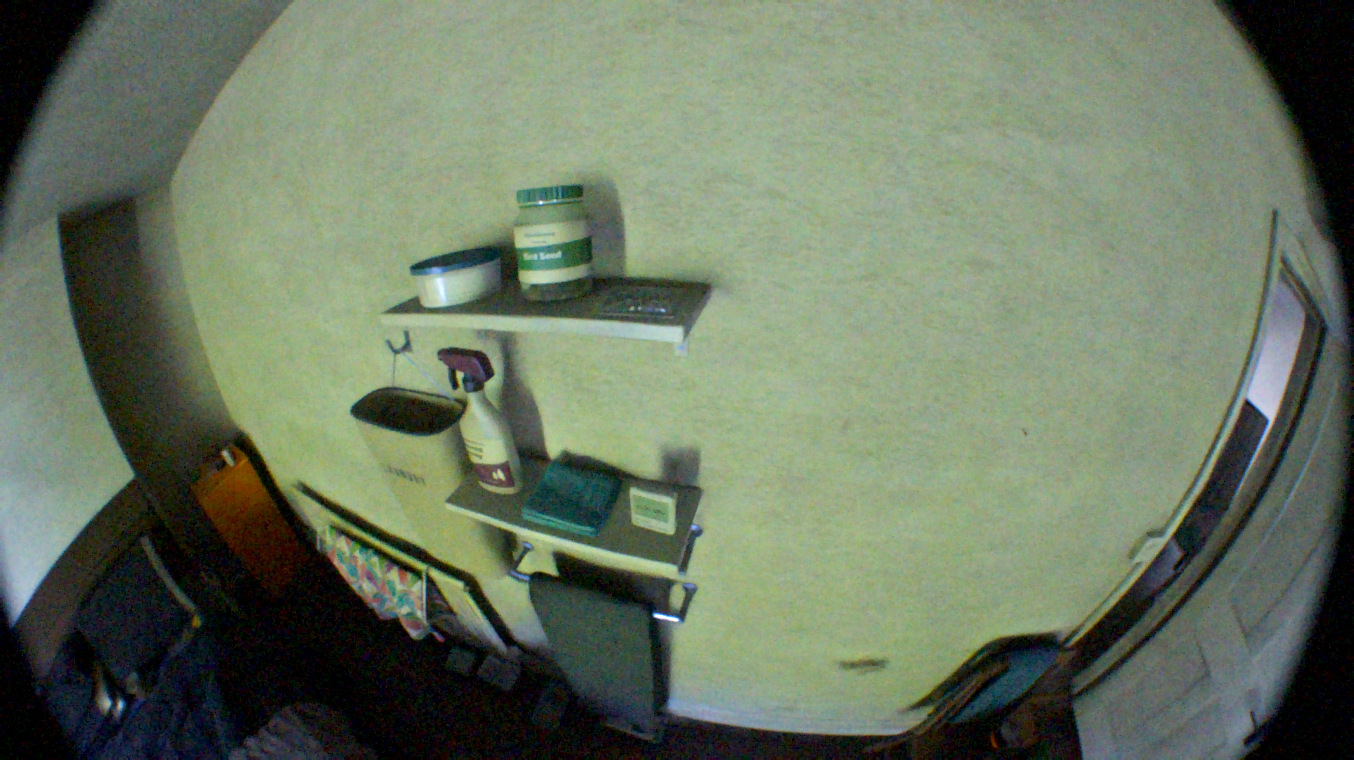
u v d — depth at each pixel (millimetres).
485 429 568
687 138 402
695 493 643
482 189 492
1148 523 403
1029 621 625
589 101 402
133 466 702
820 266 437
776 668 928
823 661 861
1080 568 513
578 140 431
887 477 548
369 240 587
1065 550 507
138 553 536
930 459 513
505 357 628
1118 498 417
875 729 1060
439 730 1117
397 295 630
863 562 647
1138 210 229
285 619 1359
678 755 1137
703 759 1117
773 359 511
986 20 211
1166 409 312
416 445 626
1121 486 406
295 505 1634
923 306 419
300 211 598
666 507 534
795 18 294
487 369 537
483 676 1388
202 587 847
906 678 844
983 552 565
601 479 642
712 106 376
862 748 1059
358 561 1115
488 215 511
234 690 512
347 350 755
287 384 959
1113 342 328
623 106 397
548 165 456
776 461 587
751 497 635
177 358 1074
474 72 401
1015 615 626
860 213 392
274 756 417
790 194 405
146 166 443
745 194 419
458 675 1375
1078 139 235
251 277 774
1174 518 353
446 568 1153
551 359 605
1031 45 200
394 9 347
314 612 1466
